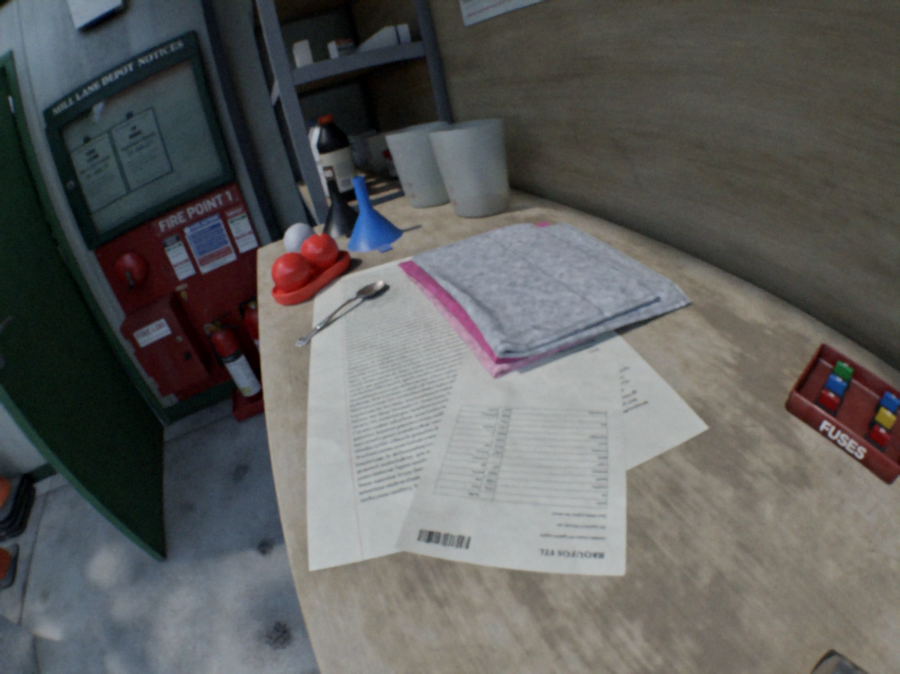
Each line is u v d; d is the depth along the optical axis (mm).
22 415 688
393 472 296
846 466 188
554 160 679
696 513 213
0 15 539
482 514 252
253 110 1380
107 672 680
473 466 287
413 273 521
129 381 1581
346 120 1565
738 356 315
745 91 302
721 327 353
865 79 165
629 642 160
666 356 339
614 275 426
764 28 237
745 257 400
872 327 253
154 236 1404
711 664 131
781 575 154
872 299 246
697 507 216
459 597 208
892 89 143
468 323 399
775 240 350
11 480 1295
